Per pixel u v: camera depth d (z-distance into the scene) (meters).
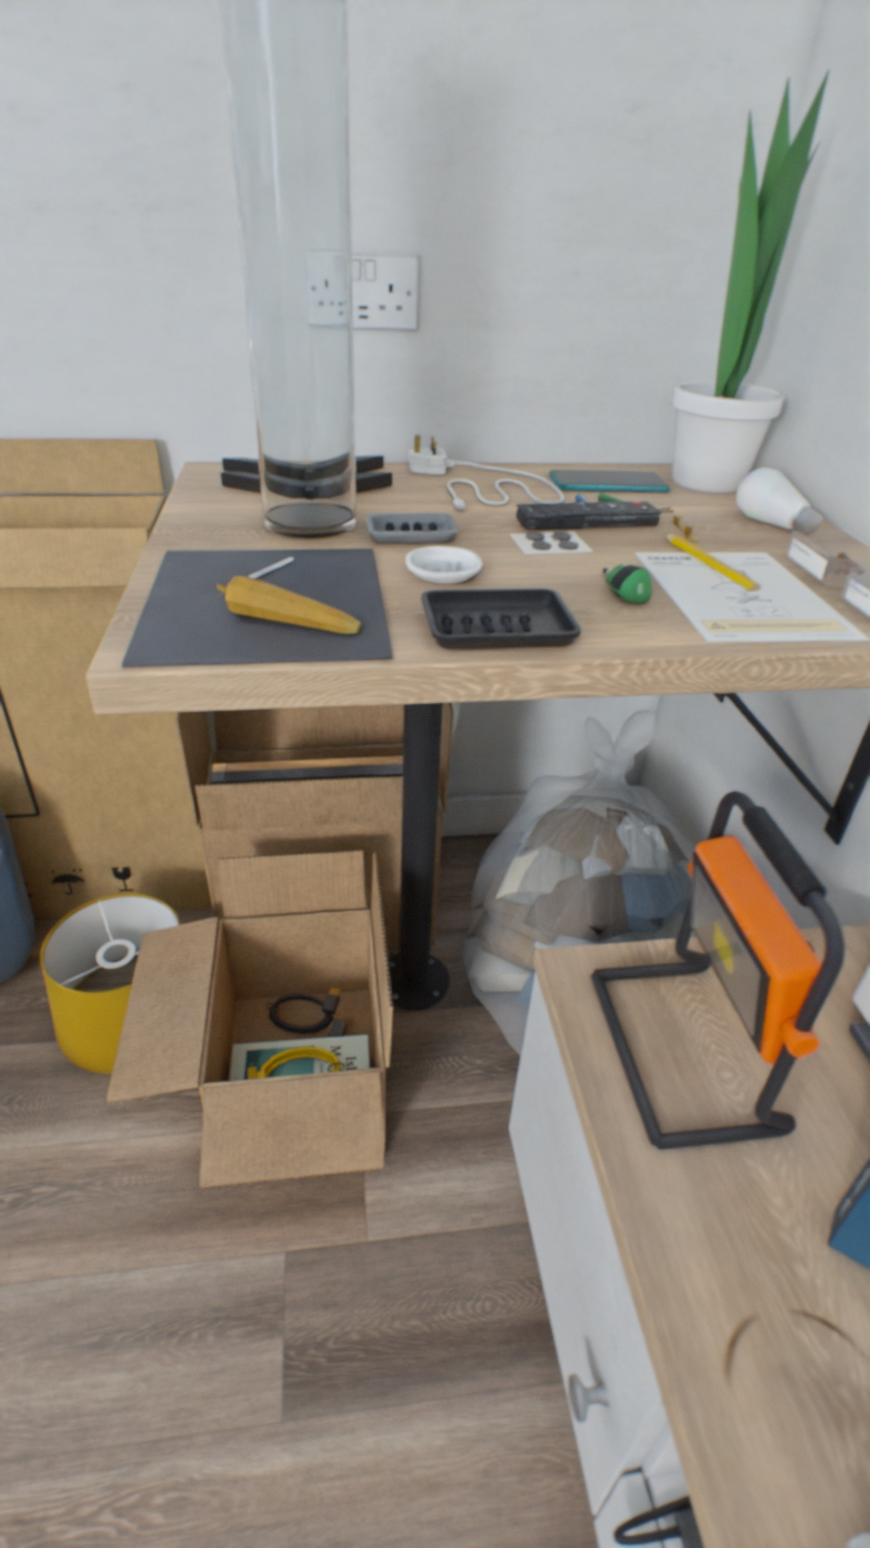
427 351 1.106
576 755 1.550
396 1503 0.783
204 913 1.414
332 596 0.724
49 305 1.020
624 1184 0.619
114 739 1.199
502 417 1.169
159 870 1.358
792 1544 0.455
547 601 0.726
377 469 1.080
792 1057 0.584
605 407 1.180
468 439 1.181
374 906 1.108
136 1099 1.121
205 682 0.614
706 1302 0.554
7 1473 0.791
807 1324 0.545
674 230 1.060
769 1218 0.602
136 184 0.961
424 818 1.080
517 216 1.028
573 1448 0.823
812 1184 0.625
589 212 1.036
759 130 1.008
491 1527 0.772
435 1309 0.922
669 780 1.469
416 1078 1.164
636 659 0.653
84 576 1.027
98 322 1.037
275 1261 0.957
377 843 1.220
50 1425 0.823
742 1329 0.541
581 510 0.909
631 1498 0.613
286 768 1.115
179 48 0.896
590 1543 0.765
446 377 1.128
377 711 1.329
